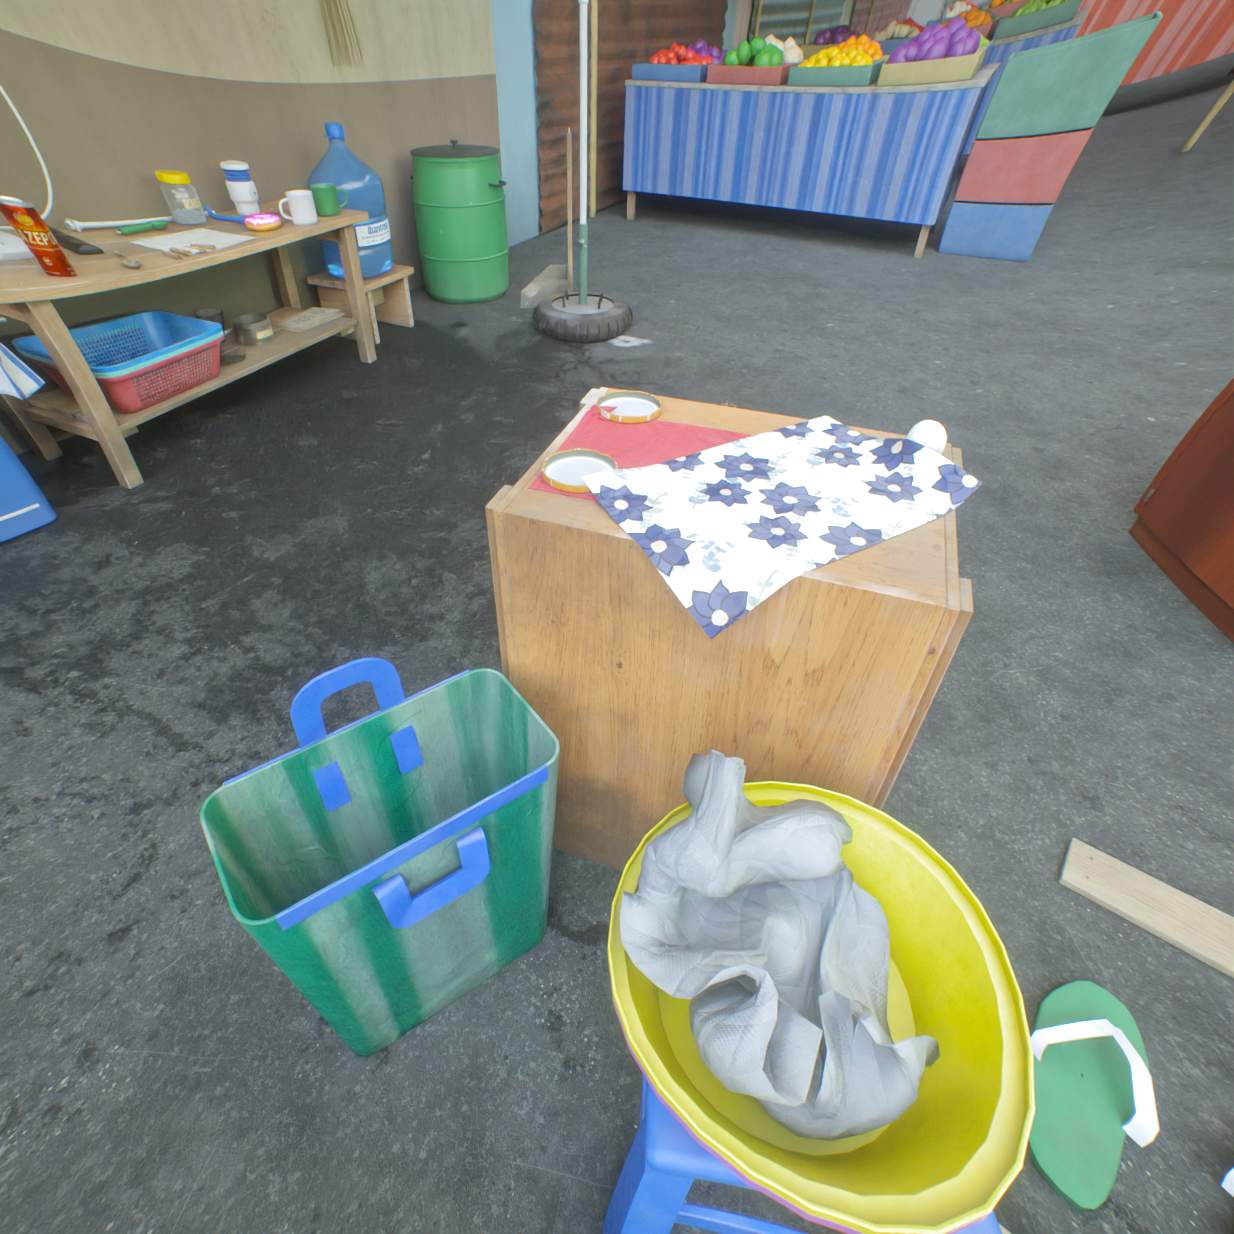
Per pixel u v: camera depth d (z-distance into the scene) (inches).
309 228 86.59
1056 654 58.53
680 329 117.29
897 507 29.52
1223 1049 37.52
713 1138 19.35
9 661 55.97
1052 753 50.53
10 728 50.85
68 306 81.94
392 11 111.20
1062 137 144.22
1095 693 55.15
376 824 34.06
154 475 78.66
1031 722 52.78
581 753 37.24
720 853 22.01
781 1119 21.94
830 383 101.05
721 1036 20.60
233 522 71.59
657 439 33.95
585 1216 30.81
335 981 28.53
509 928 35.88
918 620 25.38
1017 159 147.71
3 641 57.71
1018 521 74.11
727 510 29.10
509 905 34.29
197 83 89.01
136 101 84.30
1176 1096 35.84
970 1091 21.77
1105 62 139.63
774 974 24.17
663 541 27.33
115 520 71.62
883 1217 18.86
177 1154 32.85
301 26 98.97
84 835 44.29
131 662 56.05
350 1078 34.36
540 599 31.28
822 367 105.62
